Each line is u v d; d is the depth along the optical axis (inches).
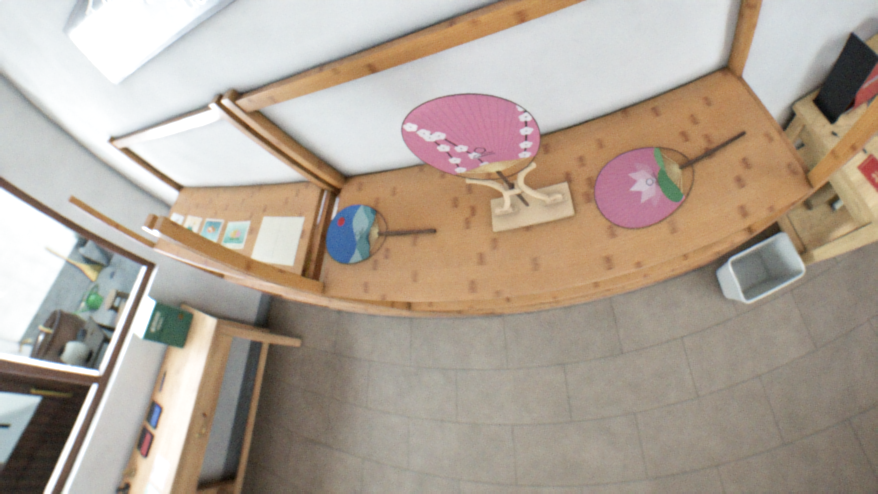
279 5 18.04
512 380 37.36
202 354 30.09
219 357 32.52
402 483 22.29
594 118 26.54
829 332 19.45
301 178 32.84
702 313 34.52
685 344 31.59
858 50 20.73
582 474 19.40
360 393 39.40
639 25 20.29
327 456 26.75
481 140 15.33
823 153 26.11
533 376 37.00
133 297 32.29
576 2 17.49
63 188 29.27
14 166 21.59
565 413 29.32
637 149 22.18
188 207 35.29
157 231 11.61
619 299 43.87
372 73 20.14
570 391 32.55
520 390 35.28
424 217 24.78
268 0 17.78
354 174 31.53
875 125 8.03
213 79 22.11
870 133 8.33
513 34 20.14
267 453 25.97
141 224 42.54
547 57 21.52
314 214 28.54
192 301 43.19
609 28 20.28
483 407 33.88
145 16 17.12
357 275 21.68
